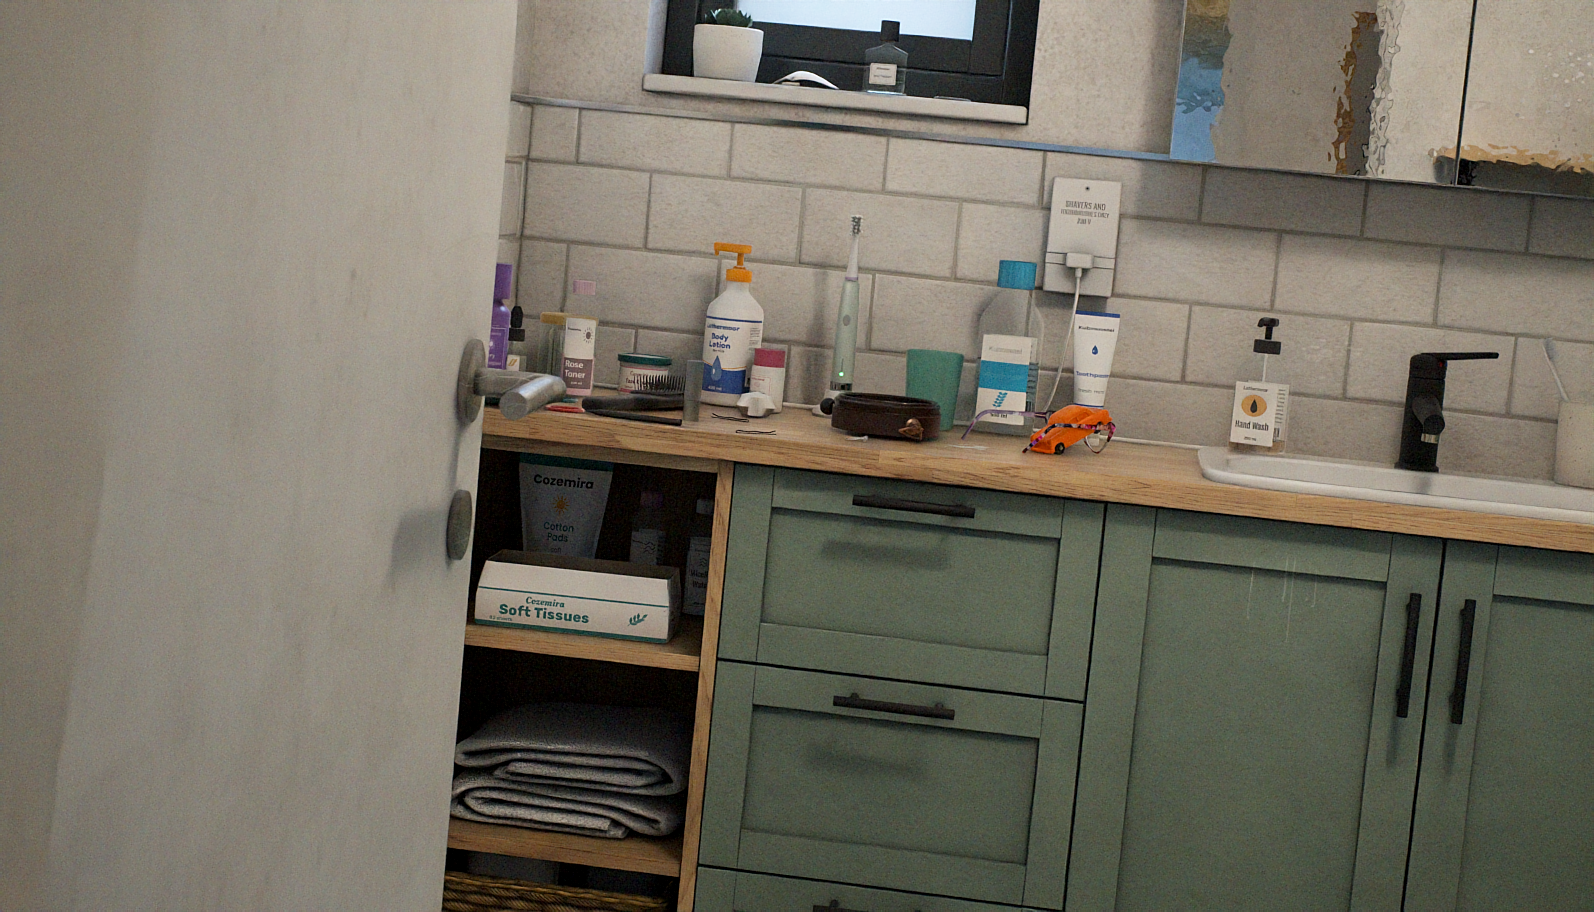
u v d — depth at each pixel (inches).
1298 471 124.65
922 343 132.24
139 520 40.72
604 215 133.91
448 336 60.91
